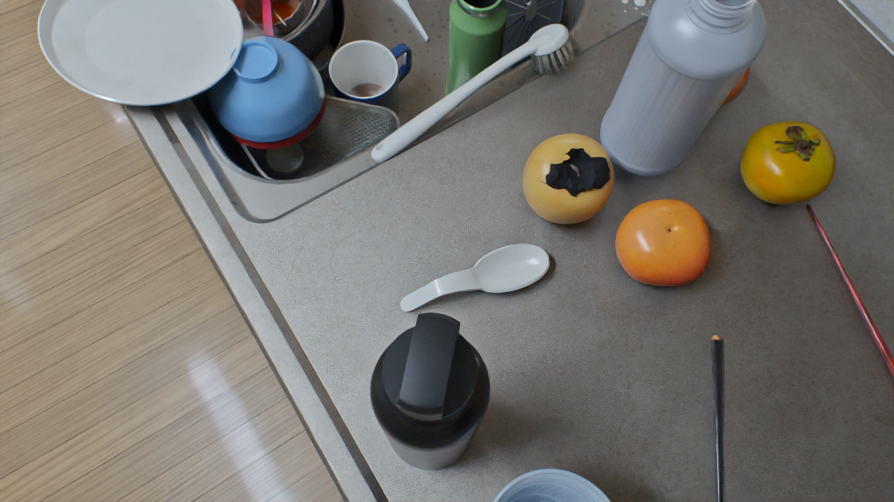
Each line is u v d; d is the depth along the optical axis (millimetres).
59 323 1489
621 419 621
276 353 625
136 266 1537
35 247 1545
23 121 1648
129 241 1557
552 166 615
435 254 668
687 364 640
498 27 784
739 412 627
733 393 633
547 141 638
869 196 706
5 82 1681
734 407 629
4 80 1682
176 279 1530
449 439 420
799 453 617
